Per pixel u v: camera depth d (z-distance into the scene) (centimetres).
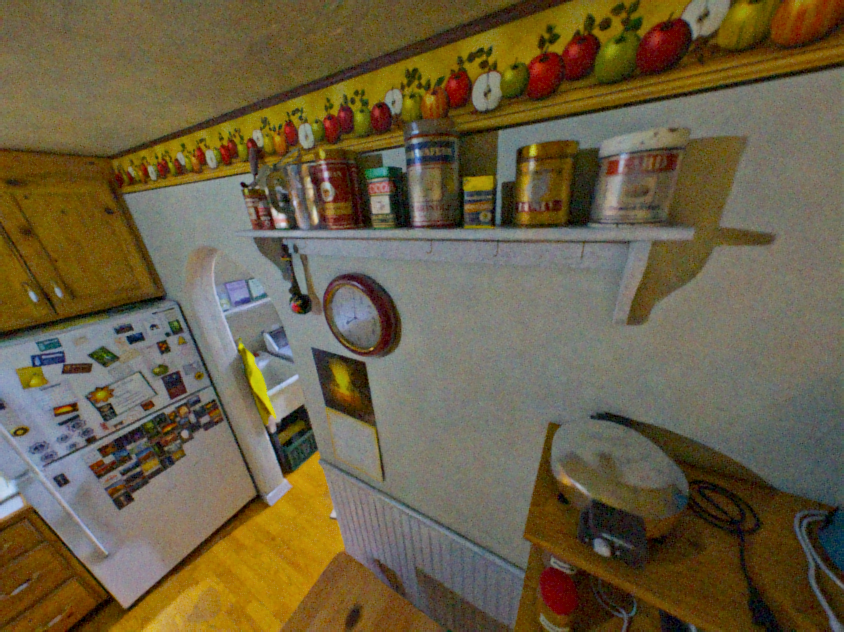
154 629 160.9
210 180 107.0
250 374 189.6
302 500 225.8
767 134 39.2
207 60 57.6
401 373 93.6
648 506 43.1
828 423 46.9
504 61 50.4
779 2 35.2
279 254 97.0
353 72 63.5
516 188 48.4
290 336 119.4
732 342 49.0
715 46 38.7
